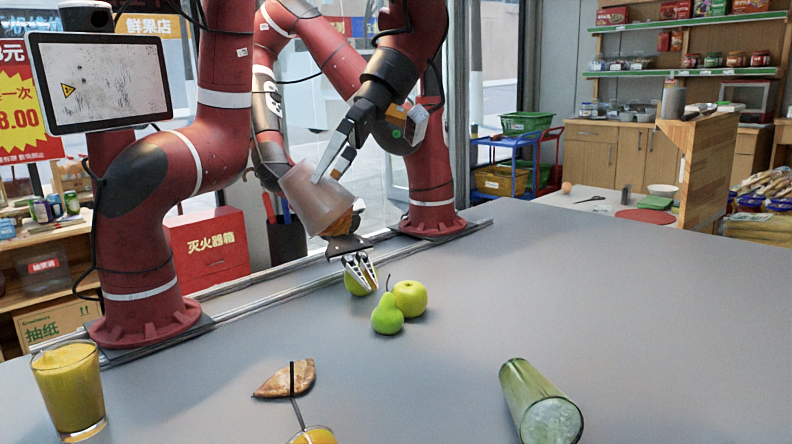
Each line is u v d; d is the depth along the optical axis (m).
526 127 5.119
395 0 0.737
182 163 0.929
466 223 1.577
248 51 1.009
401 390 0.845
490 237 1.548
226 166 1.028
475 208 1.857
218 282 3.205
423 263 1.373
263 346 1.000
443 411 0.789
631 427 0.737
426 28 0.781
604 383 0.838
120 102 0.936
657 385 0.826
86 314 2.632
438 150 1.495
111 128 0.923
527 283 1.221
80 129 0.873
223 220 3.148
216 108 1.016
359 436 0.745
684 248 1.389
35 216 2.584
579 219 1.676
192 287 3.100
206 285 3.156
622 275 1.240
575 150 4.651
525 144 4.560
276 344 1.005
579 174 4.674
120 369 0.945
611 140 4.382
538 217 1.718
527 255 1.394
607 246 1.431
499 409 0.788
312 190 0.730
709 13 3.965
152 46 0.987
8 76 2.509
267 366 0.932
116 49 0.920
